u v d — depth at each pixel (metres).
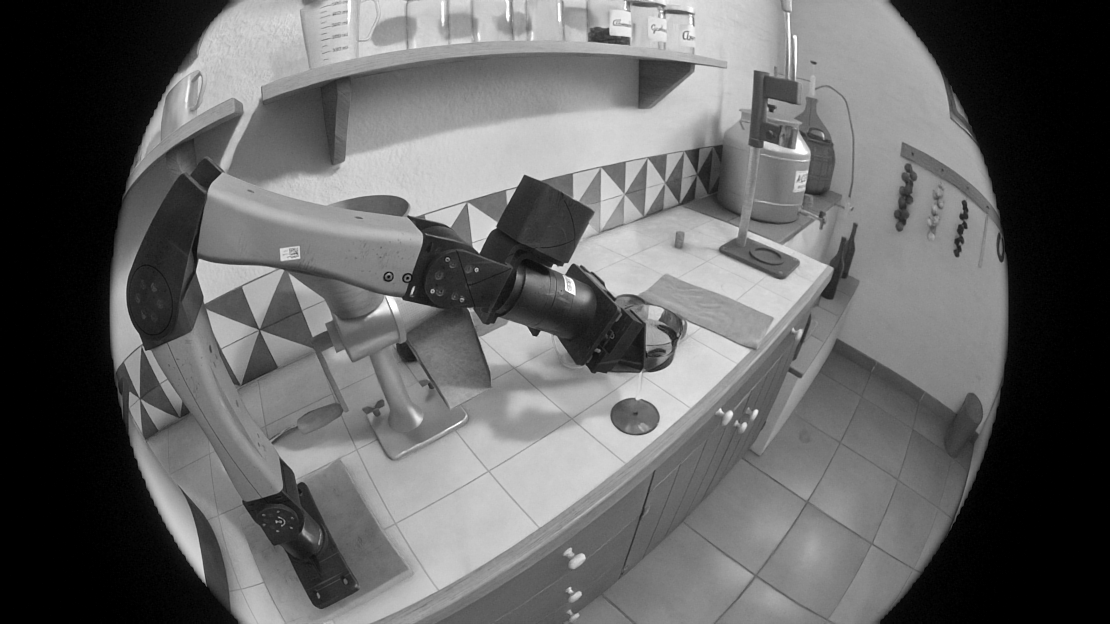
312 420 0.464
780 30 1.386
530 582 0.550
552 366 0.697
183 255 0.168
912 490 1.115
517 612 0.600
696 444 0.767
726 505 1.300
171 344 0.183
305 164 0.582
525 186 0.351
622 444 0.554
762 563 1.071
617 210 1.163
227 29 0.324
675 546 1.186
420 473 0.512
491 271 0.324
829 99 1.470
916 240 1.363
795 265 0.968
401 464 0.522
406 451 0.532
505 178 0.881
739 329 0.762
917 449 1.291
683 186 1.334
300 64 0.485
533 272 0.370
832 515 1.163
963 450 1.126
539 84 0.820
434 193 0.784
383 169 0.689
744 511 1.266
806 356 1.265
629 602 1.025
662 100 1.094
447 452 0.545
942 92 0.825
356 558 0.375
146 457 0.217
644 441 0.556
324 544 0.368
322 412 0.475
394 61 0.433
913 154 1.197
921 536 0.870
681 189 1.334
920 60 0.850
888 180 1.390
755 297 0.862
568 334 0.414
